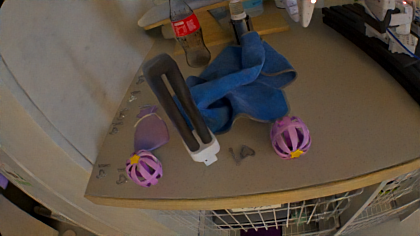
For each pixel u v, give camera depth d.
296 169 0.226
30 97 0.215
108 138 0.365
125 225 0.633
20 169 0.398
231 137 0.285
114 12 0.428
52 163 0.333
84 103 0.330
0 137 0.297
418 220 0.628
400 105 0.223
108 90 0.400
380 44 0.254
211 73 0.383
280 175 0.228
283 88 0.316
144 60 0.544
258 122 0.289
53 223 1.332
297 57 0.361
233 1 0.352
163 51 0.543
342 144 0.225
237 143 0.276
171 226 0.509
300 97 0.295
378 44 0.256
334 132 0.240
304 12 0.180
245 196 0.224
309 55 0.356
